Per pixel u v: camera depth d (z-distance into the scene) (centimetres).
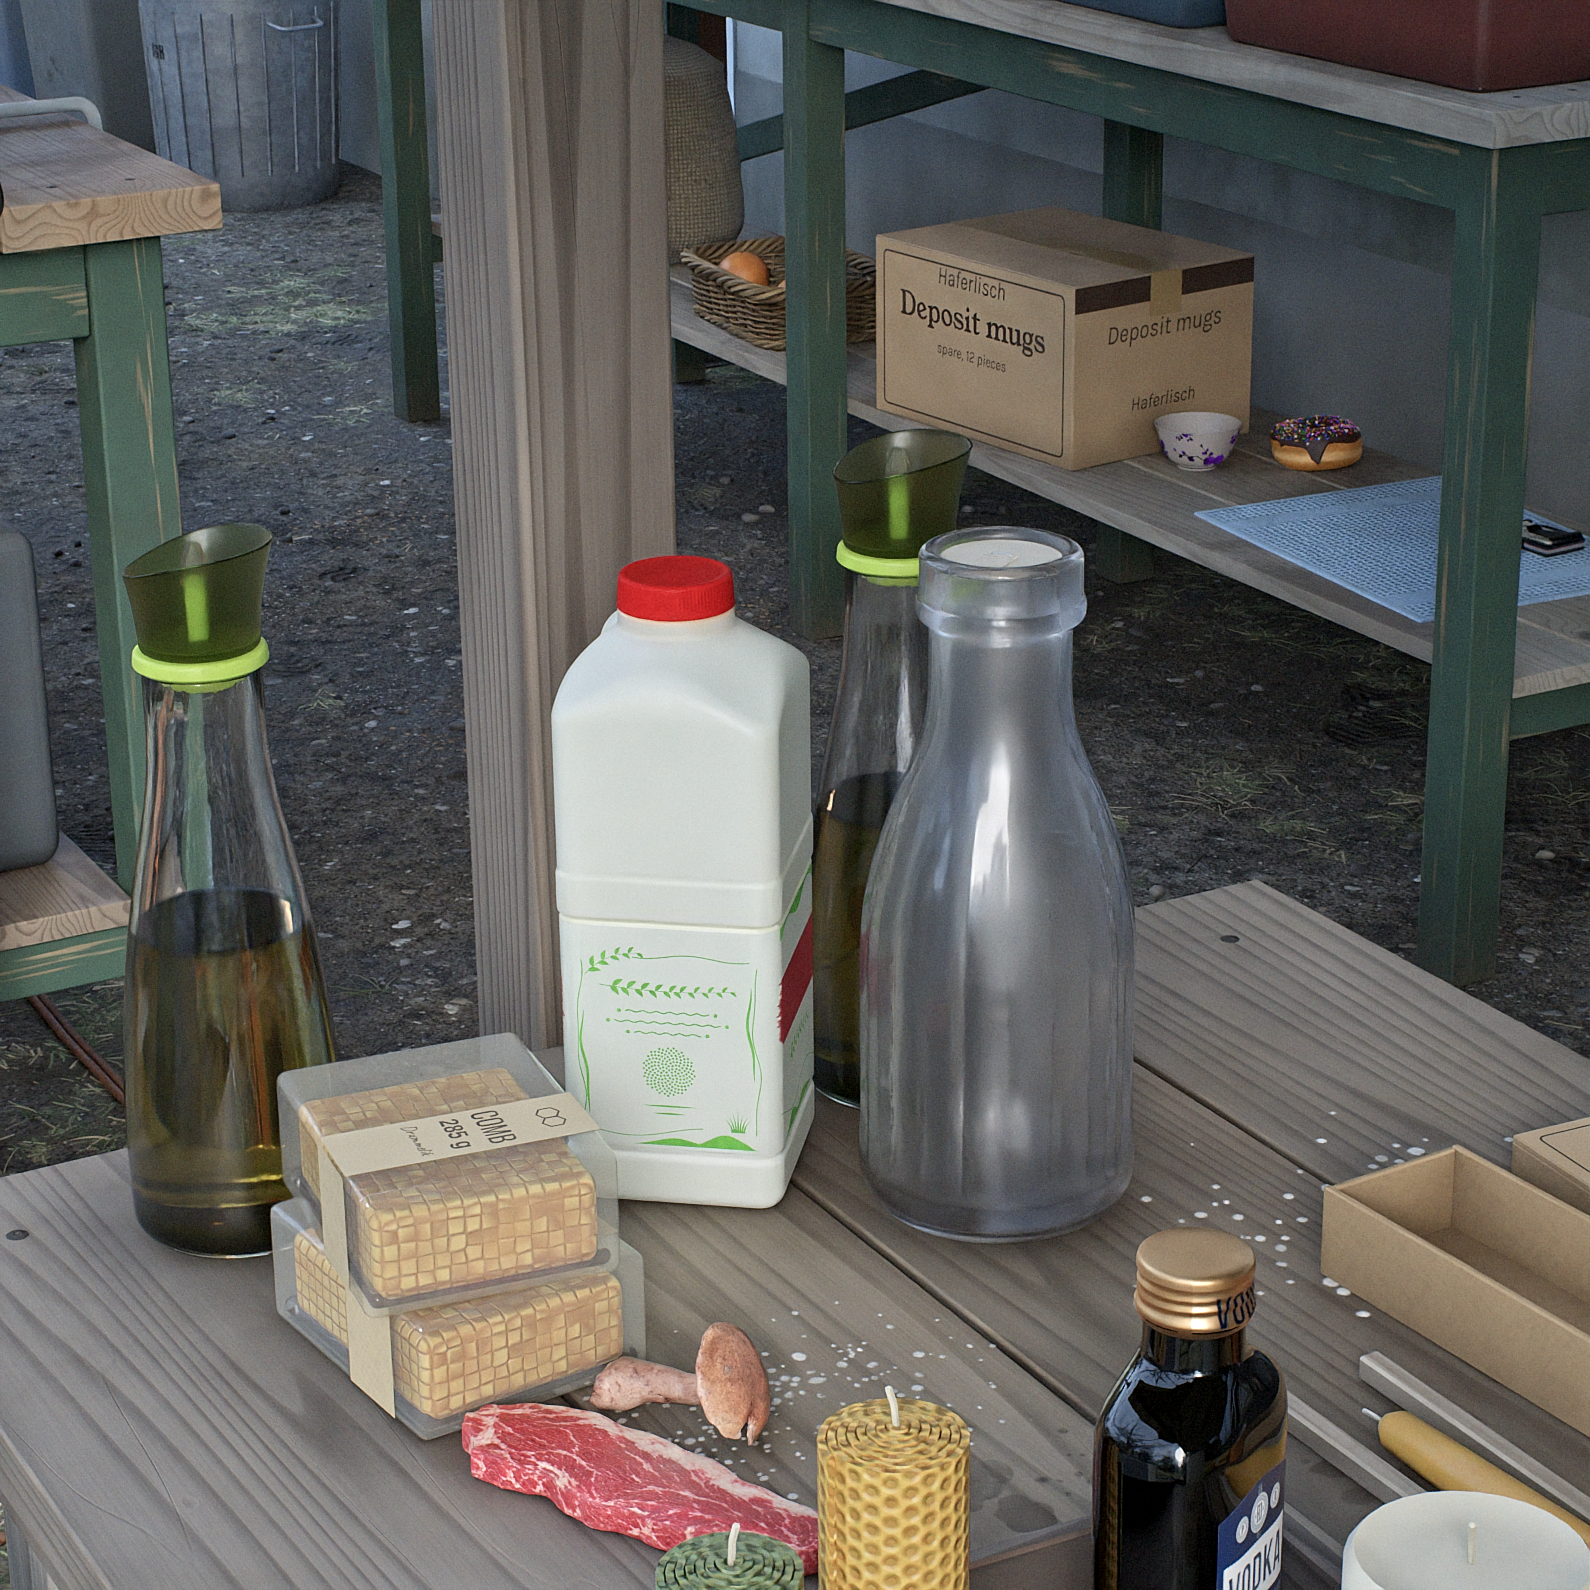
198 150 694.2
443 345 593.3
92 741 414.6
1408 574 366.8
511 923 143.2
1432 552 373.7
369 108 729.9
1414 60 324.5
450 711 422.9
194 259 657.9
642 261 134.2
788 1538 107.0
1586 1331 119.3
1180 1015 144.3
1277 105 343.7
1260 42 343.2
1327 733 412.2
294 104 692.8
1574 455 427.2
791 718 125.3
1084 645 443.1
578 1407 116.8
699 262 471.6
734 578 470.7
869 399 436.9
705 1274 124.5
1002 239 422.0
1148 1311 94.7
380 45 529.5
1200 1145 133.4
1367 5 328.0
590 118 131.3
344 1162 113.5
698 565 125.7
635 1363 115.2
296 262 654.4
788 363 437.4
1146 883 370.4
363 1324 115.7
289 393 564.7
